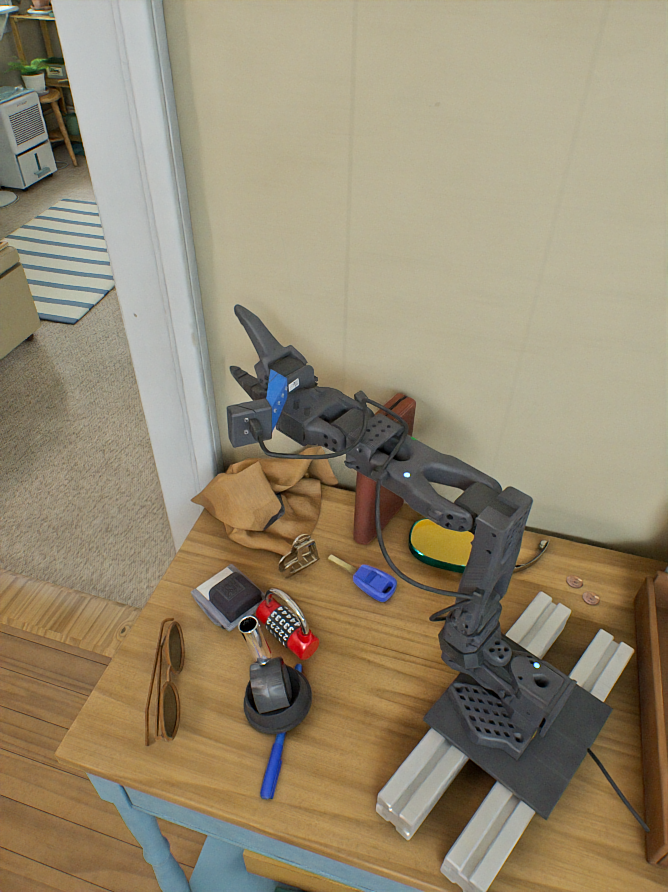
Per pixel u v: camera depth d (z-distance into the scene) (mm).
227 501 833
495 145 612
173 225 732
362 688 711
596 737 673
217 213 744
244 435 557
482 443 843
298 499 907
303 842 598
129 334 878
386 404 769
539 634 718
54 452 2164
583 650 748
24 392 2406
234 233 754
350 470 947
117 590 1757
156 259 778
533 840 601
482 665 619
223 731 674
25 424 2269
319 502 914
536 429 804
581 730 632
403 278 727
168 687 678
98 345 2644
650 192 598
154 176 699
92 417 2302
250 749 660
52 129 4421
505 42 557
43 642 1637
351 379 840
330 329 800
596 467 814
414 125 621
